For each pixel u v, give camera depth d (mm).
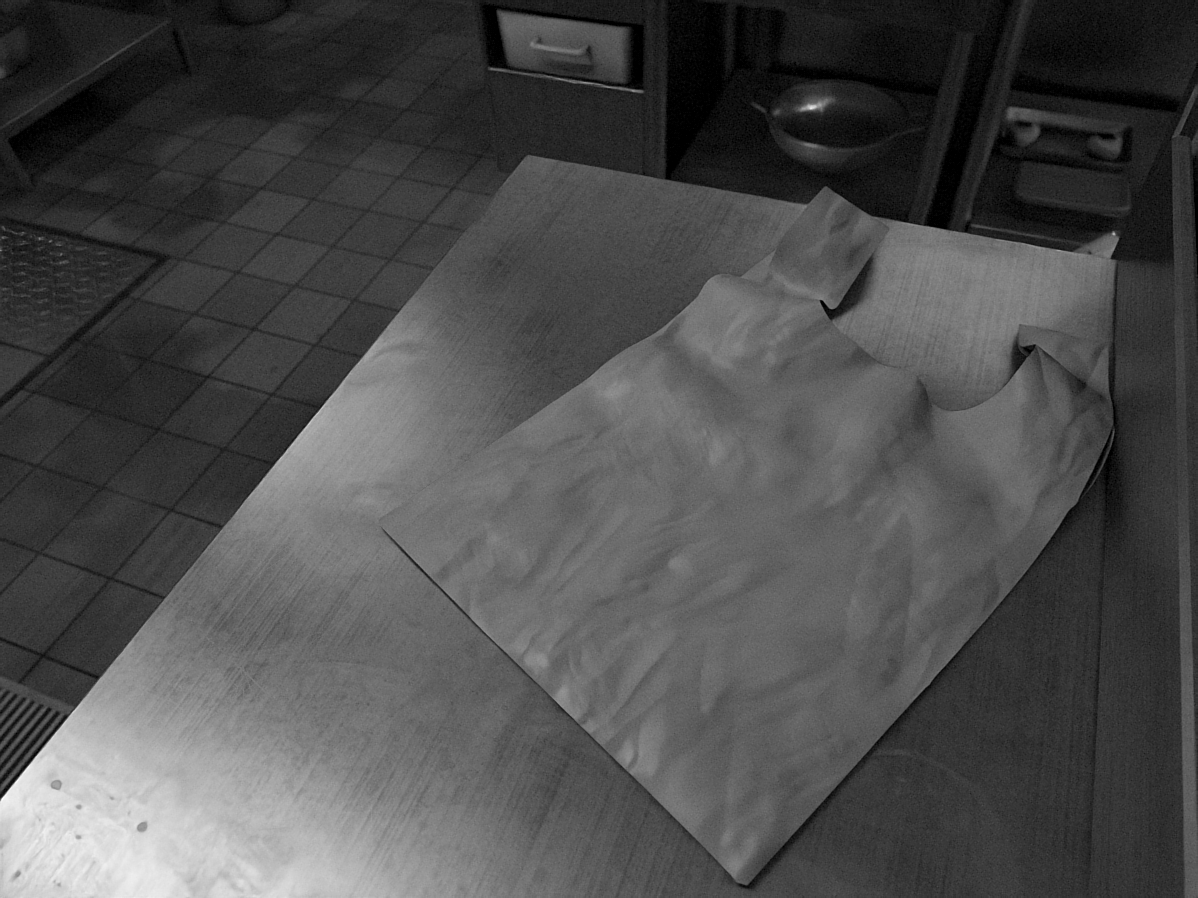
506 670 481
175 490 1633
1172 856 325
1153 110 1982
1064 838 415
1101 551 516
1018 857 410
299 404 1766
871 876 407
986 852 412
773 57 2241
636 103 1937
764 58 2169
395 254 2074
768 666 467
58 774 452
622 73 1911
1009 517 530
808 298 666
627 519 537
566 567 519
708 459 564
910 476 543
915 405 580
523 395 615
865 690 458
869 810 426
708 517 537
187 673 486
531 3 1865
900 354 629
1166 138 660
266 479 574
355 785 443
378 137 2417
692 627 483
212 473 1657
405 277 2017
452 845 423
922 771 437
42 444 1720
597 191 774
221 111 2541
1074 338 629
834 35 2152
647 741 445
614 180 784
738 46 2253
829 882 406
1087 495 543
